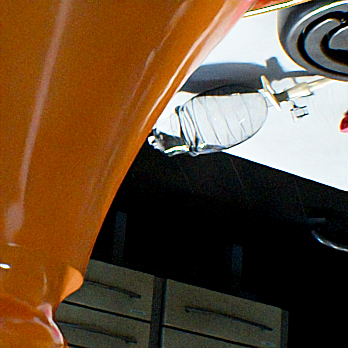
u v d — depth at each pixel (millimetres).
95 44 246
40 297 249
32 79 242
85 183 252
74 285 261
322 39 528
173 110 678
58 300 258
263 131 692
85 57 246
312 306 3519
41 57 242
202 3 264
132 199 3170
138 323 2823
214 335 2922
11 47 241
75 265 253
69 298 2751
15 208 241
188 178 2954
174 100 664
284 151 718
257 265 3641
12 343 234
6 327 235
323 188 2902
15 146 242
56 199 246
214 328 2928
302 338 3522
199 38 273
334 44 529
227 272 3363
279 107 616
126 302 2824
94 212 258
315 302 3510
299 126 678
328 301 3452
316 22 516
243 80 627
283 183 2903
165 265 3642
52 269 248
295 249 3427
